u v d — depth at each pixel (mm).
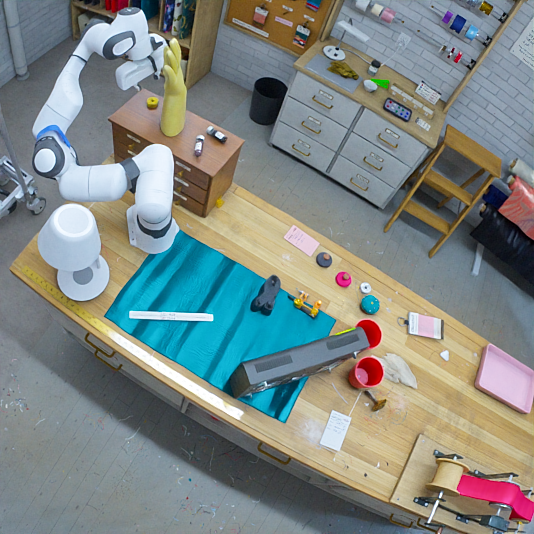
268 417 1356
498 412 1540
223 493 2020
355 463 1345
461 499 1332
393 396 1479
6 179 2415
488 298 2939
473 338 1662
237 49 2996
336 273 1643
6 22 2393
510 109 2283
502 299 2970
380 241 2915
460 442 1451
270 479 2104
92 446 1968
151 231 1394
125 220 1541
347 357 1308
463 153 2335
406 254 2921
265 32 2737
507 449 1475
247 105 3198
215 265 1545
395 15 2153
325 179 3039
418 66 2419
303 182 2981
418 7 2087
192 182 1466
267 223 1669
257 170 2937
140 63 1251
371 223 2963
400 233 2988
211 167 1382
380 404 1396
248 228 1641
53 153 1083
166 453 2048
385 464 1362
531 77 2027
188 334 1416
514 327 2888
